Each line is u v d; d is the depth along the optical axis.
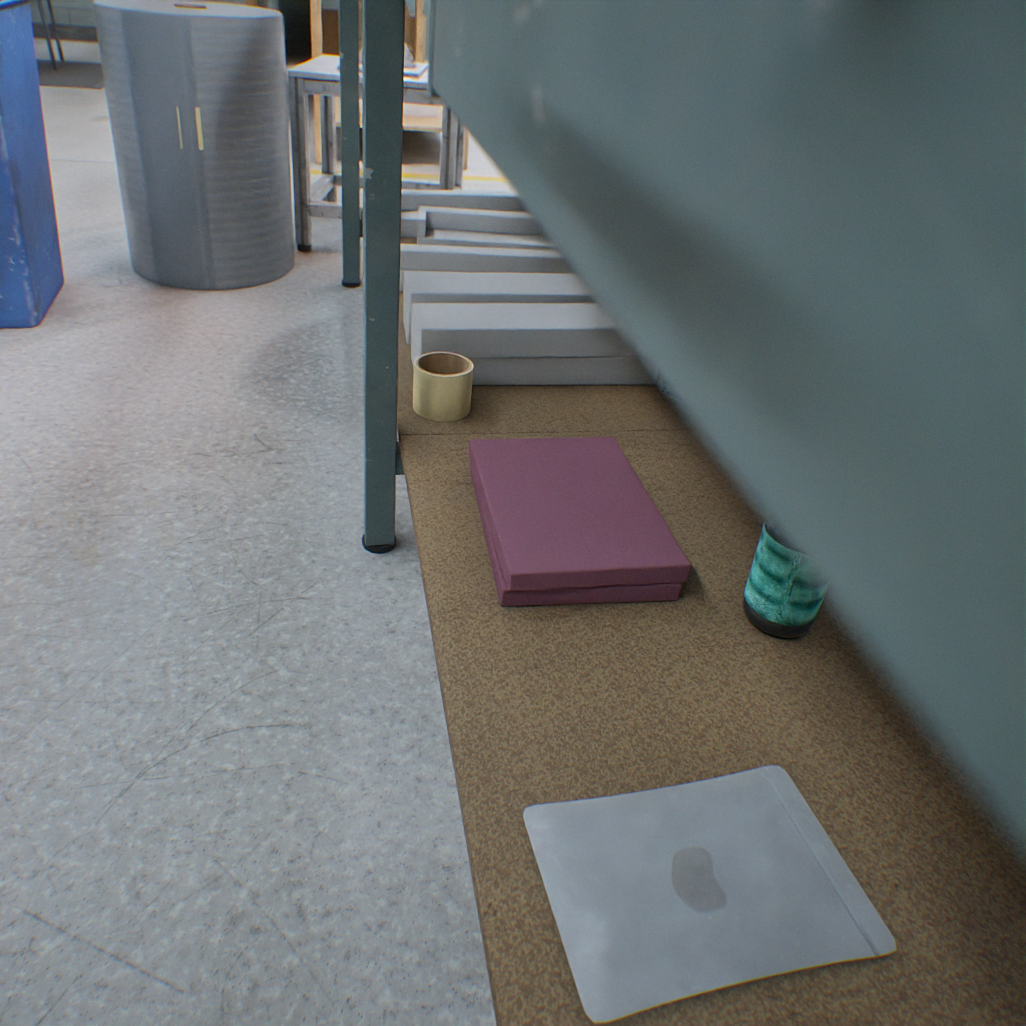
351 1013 0.722
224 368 1.757
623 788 0.712
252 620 1.123
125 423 1.534
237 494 1.370
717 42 0.116
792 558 0.832
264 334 1.921
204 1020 0.708
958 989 0.590
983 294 0.070
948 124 0.074
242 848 0.843
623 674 0.826
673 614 0.909
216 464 1.441
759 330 0.107
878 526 0.085
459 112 0.332
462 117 0.325
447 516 1.032
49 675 1.014
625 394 1.363
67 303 1.984
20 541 1.225
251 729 0.970
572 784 0.711
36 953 0.743
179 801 0.883
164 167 1.963
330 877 0.825
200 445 1.490
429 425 1.224
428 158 3.646
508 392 1.336
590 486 1.021
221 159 1.978
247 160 2.013
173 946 0.757
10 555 1.197
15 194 1.702
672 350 0.134
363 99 0.950
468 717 0.764
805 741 0.771
